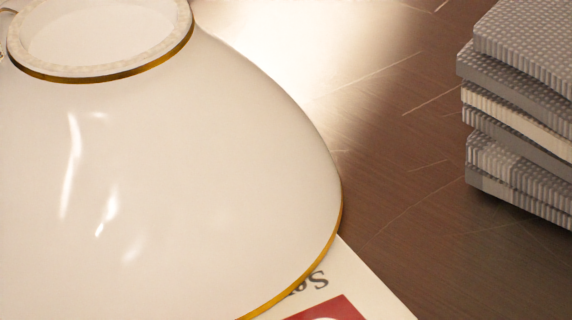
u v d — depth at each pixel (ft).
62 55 1.054
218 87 1.054
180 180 1.016
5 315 1.032
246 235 1.035
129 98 1.012
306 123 1.138
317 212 1.090
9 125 1.034
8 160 1.028
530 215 1.128
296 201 1.071
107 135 1.009
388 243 1.114
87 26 1.086
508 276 1.073
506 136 1.101
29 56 1.022
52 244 1.011
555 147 1.057
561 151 1.054
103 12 1.101
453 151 1.204
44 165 1.014
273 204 1.053
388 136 1.228
